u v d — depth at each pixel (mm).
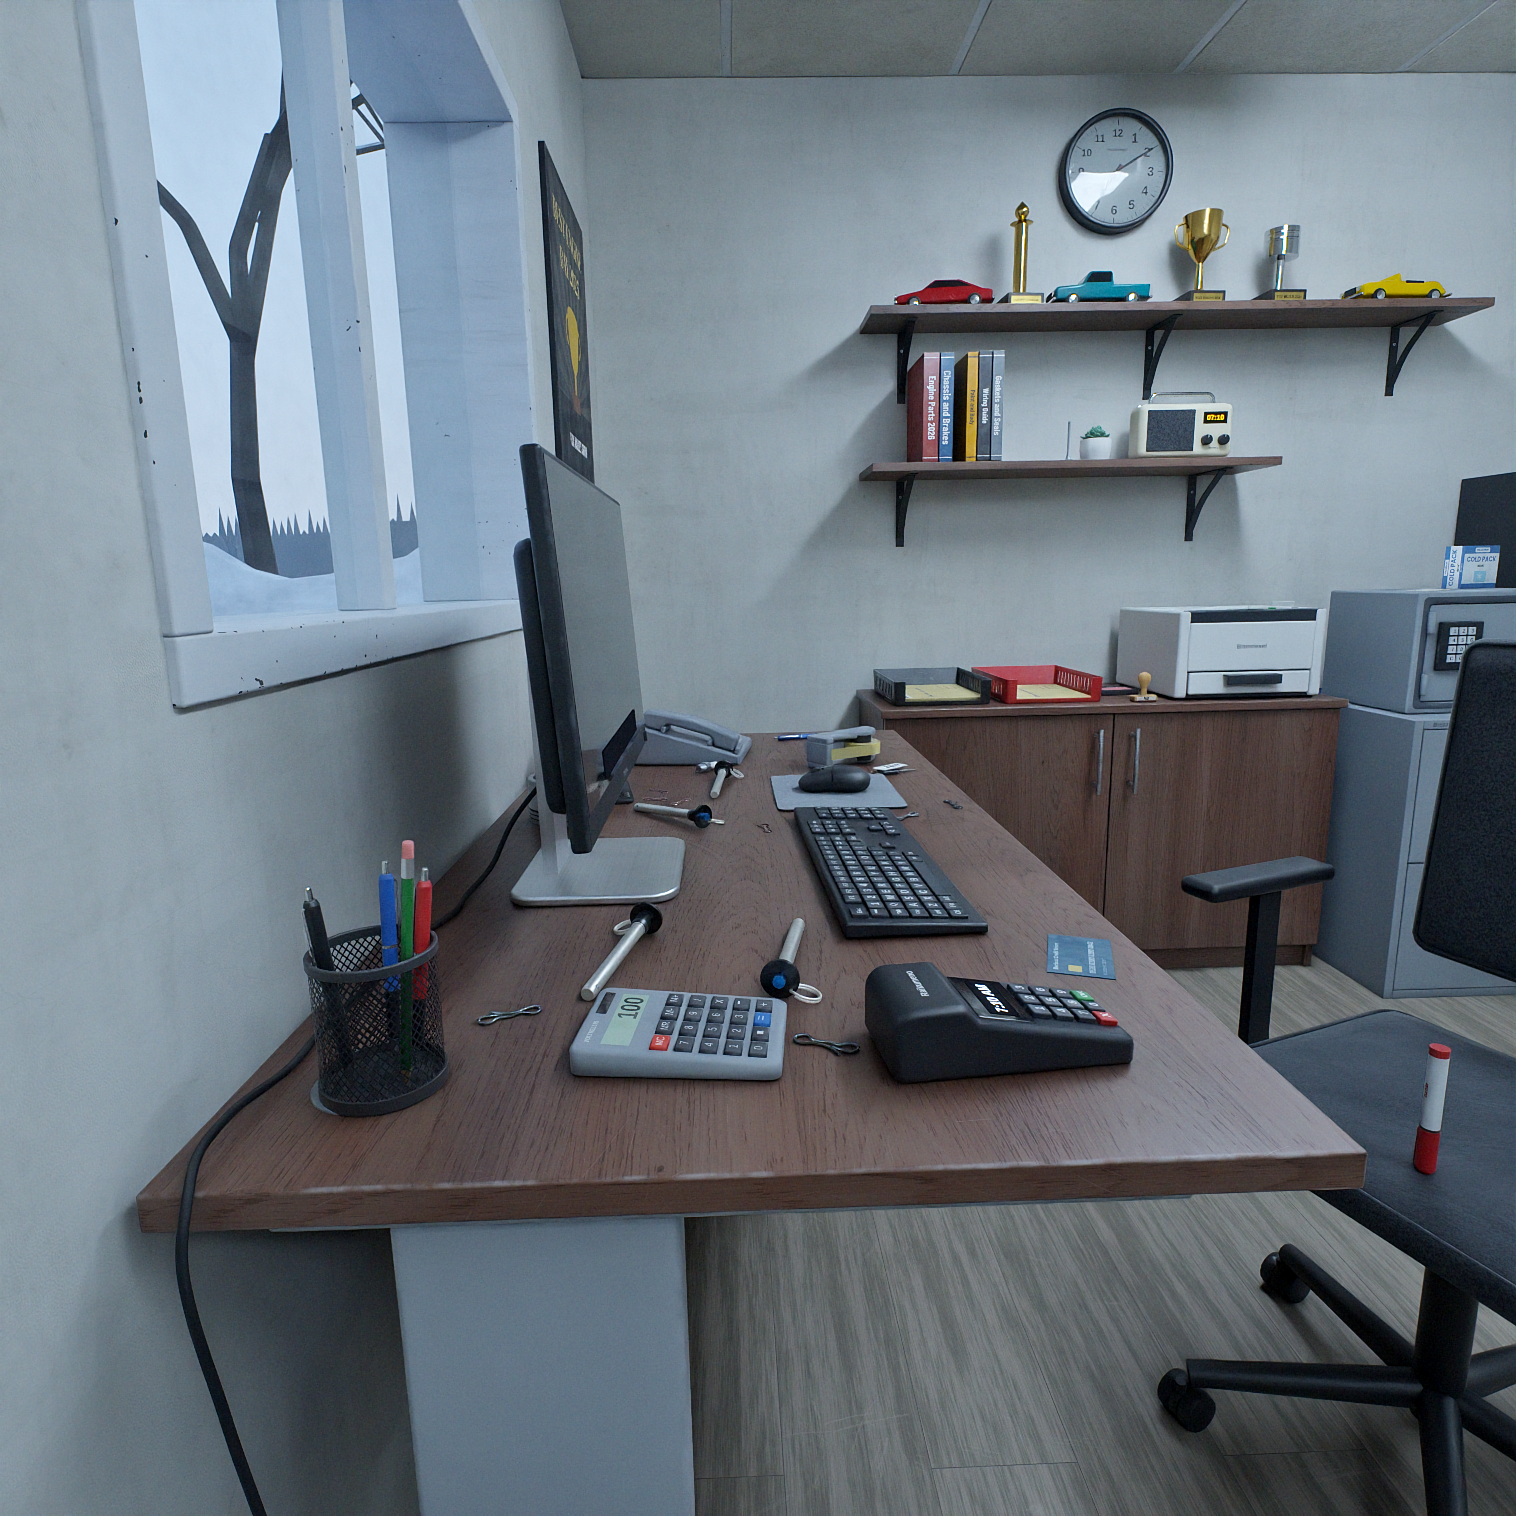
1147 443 2480
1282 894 2415
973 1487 1080
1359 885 2356
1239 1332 1292
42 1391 453
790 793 1400
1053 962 780
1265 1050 1171
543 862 1008
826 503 2636
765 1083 603
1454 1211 866
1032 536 2670
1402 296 2442
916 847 1083
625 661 1123
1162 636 2400
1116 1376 1225
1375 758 2286
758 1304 1359
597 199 2472
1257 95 2471
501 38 1511
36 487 464
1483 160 2517
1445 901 1213
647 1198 512
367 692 883
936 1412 1178
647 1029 643
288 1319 700
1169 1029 663
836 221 2499
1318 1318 1314
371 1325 855
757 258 2510
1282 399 2619
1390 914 2247
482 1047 657
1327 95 2476
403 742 977
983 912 901
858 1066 622
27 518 457
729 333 2544
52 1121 464
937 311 2361
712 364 2558
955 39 2272
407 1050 579
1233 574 2707
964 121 2462
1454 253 2559
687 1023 649
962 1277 1404
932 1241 1481
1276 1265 1352
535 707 799
